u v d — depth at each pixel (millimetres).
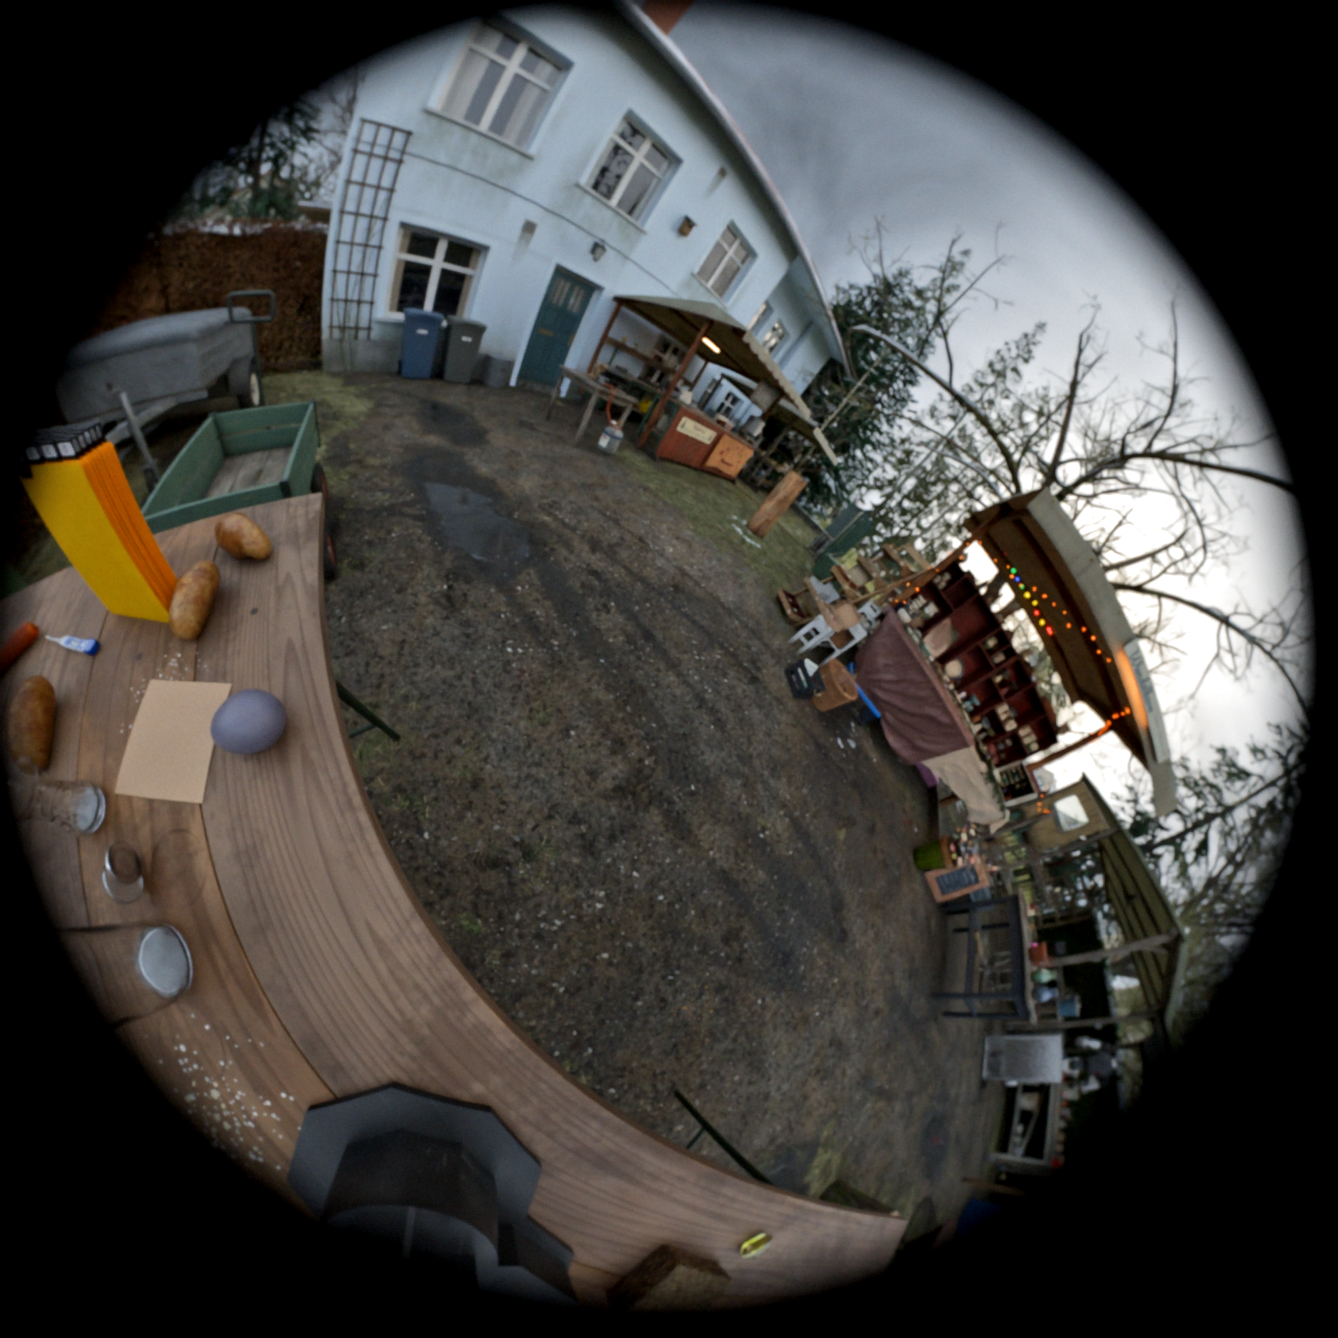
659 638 1647
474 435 2012
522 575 1413
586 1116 88
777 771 1511
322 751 178
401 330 1803
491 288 1984
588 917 738
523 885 714
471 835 727
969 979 826
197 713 103
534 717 1056
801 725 1865
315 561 251
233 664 146
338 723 201
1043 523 768
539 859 785
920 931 1267
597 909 766
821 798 1561
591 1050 457
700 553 2566
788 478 3279
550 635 1301
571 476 2301
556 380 3890
